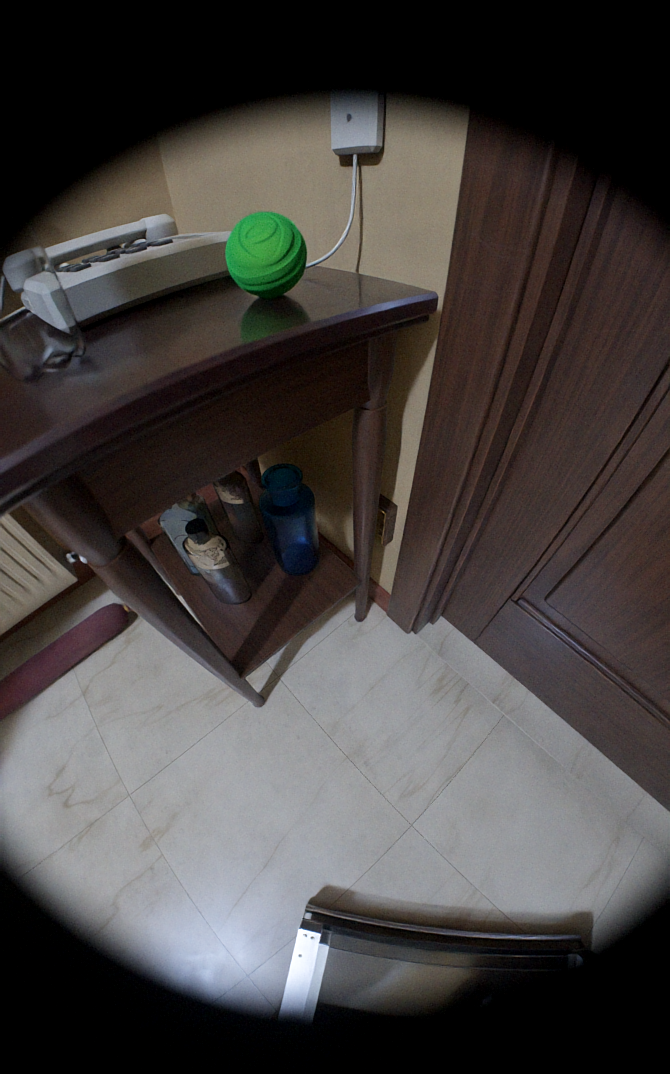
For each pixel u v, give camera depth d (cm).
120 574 24.3
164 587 29.7
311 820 55.6
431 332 31.6
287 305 23.2
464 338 28.2
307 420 29.6
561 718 65.1
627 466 32.0
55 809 52.8
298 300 24.0
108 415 15.3
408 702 68.6
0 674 68.6
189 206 44.8
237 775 60.0
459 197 20.3
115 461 19.7
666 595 34.8
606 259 21.6
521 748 62.2
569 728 63.7
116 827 52.4
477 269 23.3
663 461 28.2
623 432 29.5
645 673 42.6
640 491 31.7
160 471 22.6
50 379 17.9
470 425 33.6
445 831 54.1
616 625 43.0
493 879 48.6
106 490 20.4
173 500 24.8
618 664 47.0
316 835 54.0
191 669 72.4
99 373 17.5
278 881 49.2
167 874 48.5
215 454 25.1
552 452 37.0
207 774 59.8
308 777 60.1
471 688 70.0
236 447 26.1
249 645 55.4
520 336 25.5
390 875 49.9
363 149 21.8
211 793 57.7
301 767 61.2
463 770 60.4
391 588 73.0
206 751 62.4
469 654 74.4
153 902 45.3
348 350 27.5
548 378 31.6
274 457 79.9
